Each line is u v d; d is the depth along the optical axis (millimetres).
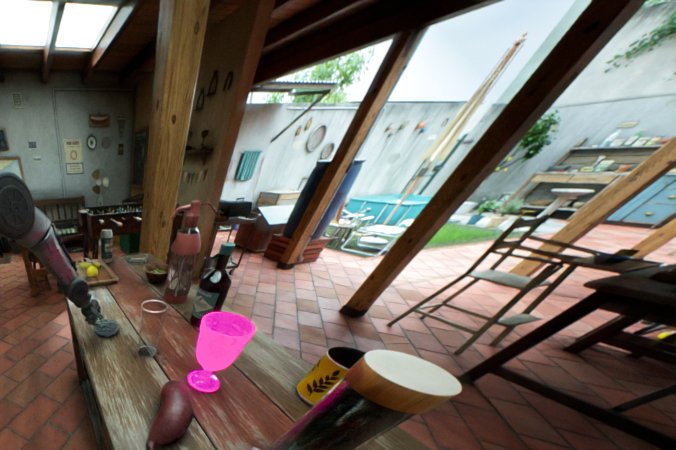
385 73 2228
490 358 1591
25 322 2597
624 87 4682
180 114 1019
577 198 5275
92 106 3787
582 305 1283
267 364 604
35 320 2624
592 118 4993
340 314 2508
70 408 1659
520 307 2497
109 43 2439
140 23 2370
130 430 468
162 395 458
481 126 5608
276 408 498
